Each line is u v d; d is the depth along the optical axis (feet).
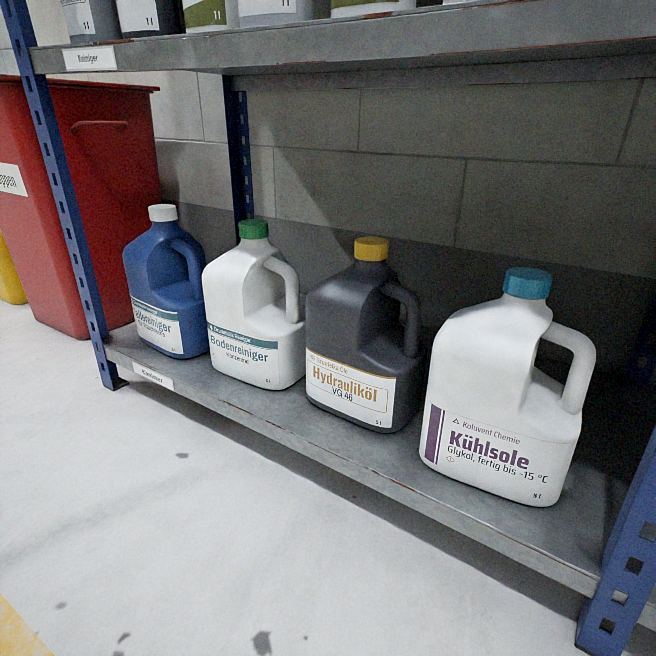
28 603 1.909
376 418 2.254
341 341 2.196
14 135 3.212
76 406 3.141
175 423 2.976
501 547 1.809
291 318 2.549
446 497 1.926
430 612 1.878
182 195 4.524
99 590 1.954
